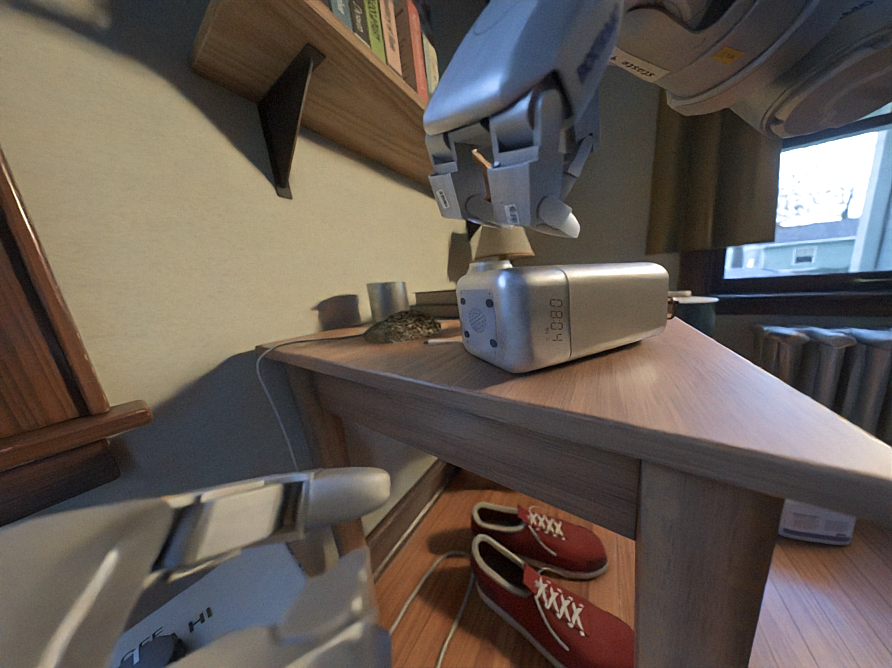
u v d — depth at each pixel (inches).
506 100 3.49
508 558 20.04
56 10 8.98
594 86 3.61
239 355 13.53
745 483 3.42
